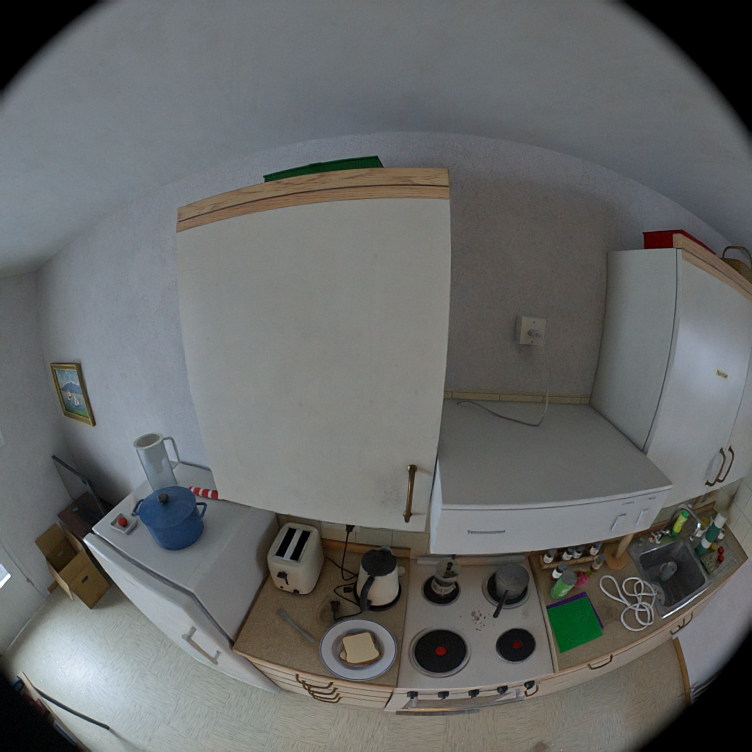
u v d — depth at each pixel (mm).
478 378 804
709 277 277
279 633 711
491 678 511
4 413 875
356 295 468
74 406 1273
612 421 613
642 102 147
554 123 394
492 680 502
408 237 423
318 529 1115
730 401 328
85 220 753
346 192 411
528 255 666
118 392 1116
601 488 387
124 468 1320
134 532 691
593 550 842
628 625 457
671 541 706
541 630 637
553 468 471
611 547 852
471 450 561
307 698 892
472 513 414
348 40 241
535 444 562
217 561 678
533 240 648
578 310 680
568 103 293
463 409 756
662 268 372
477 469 497
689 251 283
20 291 943
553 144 497
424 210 403
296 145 664
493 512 408
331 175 406
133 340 993
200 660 906
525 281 691
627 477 395
